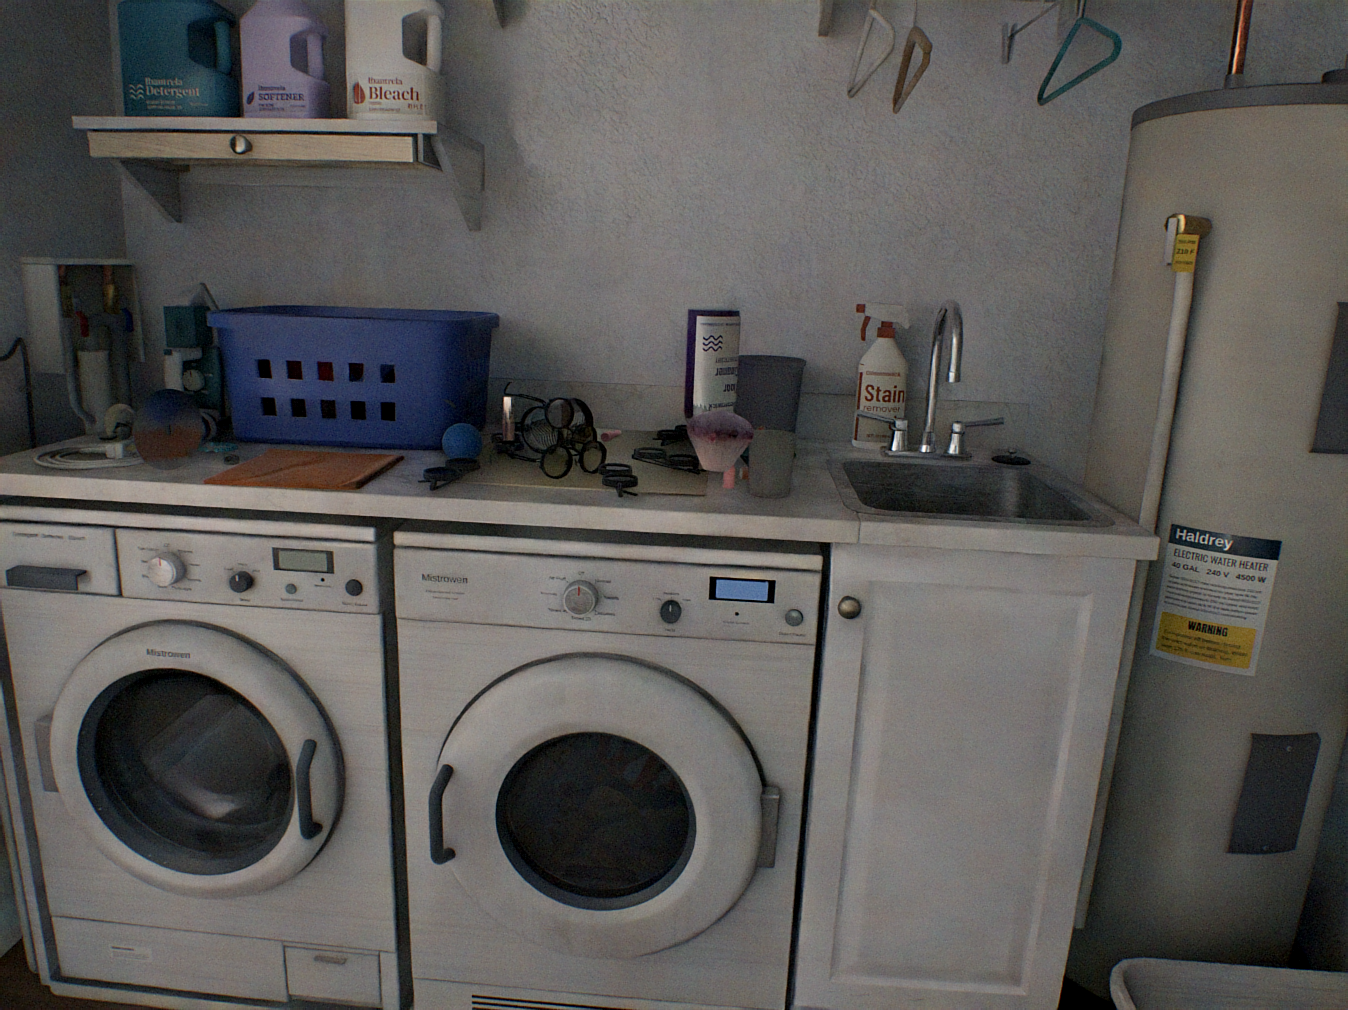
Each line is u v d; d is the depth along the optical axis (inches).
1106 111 66.02
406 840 56.26
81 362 67.40
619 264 71.02
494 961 57.82
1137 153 56.47
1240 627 53.90
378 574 52.18
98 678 53.06
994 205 68.09
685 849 53.64
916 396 71.76
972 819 53.52
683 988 57.29
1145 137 55.45
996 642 50.91
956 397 71.56
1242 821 56.02
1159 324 54.66
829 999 57.06
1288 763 55.05
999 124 66.76
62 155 65.53
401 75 61.28
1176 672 56.16
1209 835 57.01
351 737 54.79
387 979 58.85
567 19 67.16
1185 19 64.21
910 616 50.91
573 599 50.53
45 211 64.28
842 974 56.85
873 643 51.64
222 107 63.50
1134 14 64.39
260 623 53.47
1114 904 60.85
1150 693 57.39
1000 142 67.04
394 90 61.51
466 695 53.60
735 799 52.09
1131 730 58.60
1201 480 53.63
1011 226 68.35
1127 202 57.82
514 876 54.30
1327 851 65.04
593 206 70.15
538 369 73.35
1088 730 51.71
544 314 72.31
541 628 52.31
